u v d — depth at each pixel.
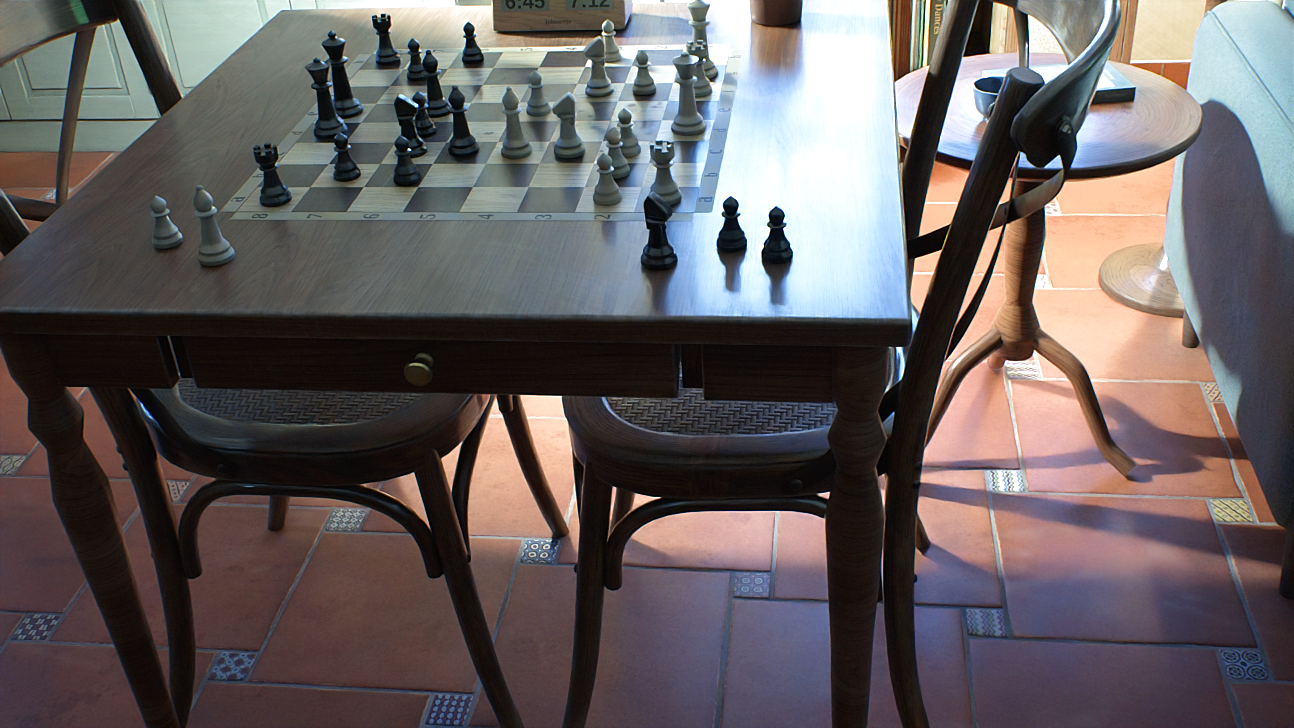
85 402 2.419
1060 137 1.134
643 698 1.733
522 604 1.897
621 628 1.845
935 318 1.276
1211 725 1.640
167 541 1.568
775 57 1.574
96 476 1.297
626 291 1.120
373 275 1.171
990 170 1.172
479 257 1.188
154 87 1.682
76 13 1.635
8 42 1.540
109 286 1.183
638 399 1.491
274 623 1.897
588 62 1.597
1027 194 1.377
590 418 1.462
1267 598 1.819
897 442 1.380
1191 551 1.908
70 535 1.315
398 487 2.147
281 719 1.740
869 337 1.065
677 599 1.888
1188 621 1.792
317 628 1.881
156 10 3.194
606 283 1.134
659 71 1.557
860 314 1.066
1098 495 2.028
